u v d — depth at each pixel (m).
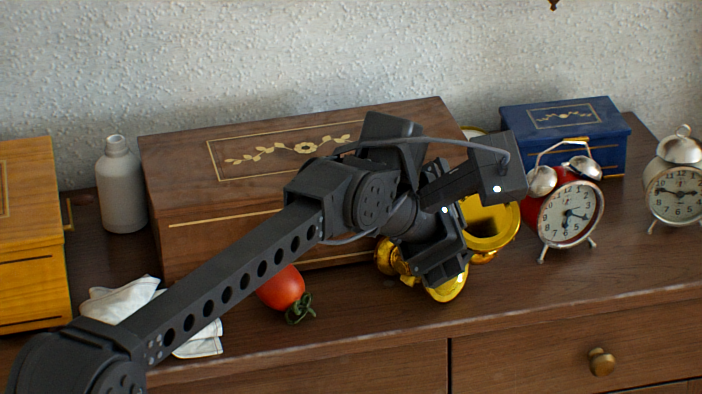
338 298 1.815
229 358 1.719
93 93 2.006
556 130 2.006
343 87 2.089
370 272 1.863
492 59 2.122
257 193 1.785
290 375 1.773
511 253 1.890
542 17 2.107
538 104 2.074
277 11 2.009
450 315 1.777
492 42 2.108
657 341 1.878
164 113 2.045
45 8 1.933
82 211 2.014
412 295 1.816
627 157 2.095
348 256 1.860
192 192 1.792
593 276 1.840
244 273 1.296
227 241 1.809
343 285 1.839
